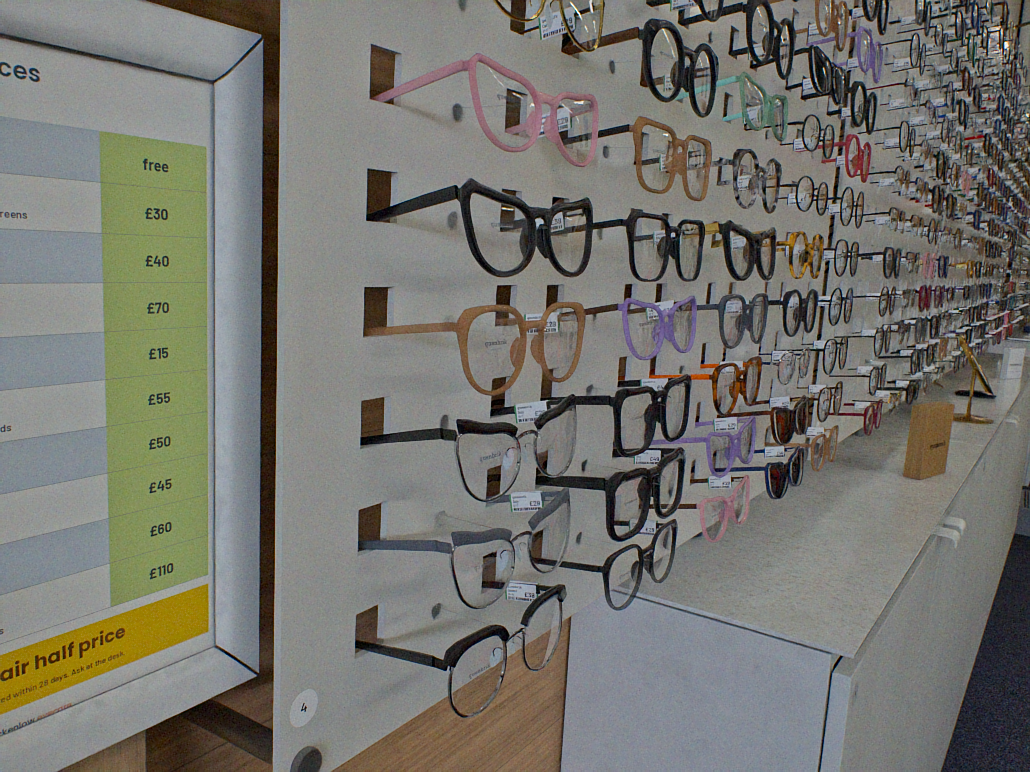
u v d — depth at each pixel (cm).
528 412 56.7
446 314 51.7
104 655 40.1
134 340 39.2
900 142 126.4
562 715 99.2
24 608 36.6
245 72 41.4
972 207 252.2
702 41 77.3
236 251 42.3
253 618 46.5
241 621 45.8
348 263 44.4
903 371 190.5
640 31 56.0
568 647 98.1
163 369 40.7
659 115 72.1
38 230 35.0
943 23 174.3
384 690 51.6
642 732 93.6
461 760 82.4
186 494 42.7
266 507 57.7
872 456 164.1
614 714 95.3
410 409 50.1
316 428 44.0
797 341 116.3
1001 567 323.1
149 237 39.2
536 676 92.6
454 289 52.0
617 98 65.7
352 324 45.2
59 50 34.8
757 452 105.3
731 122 85.8
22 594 36.5
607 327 69.4
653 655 91.9
